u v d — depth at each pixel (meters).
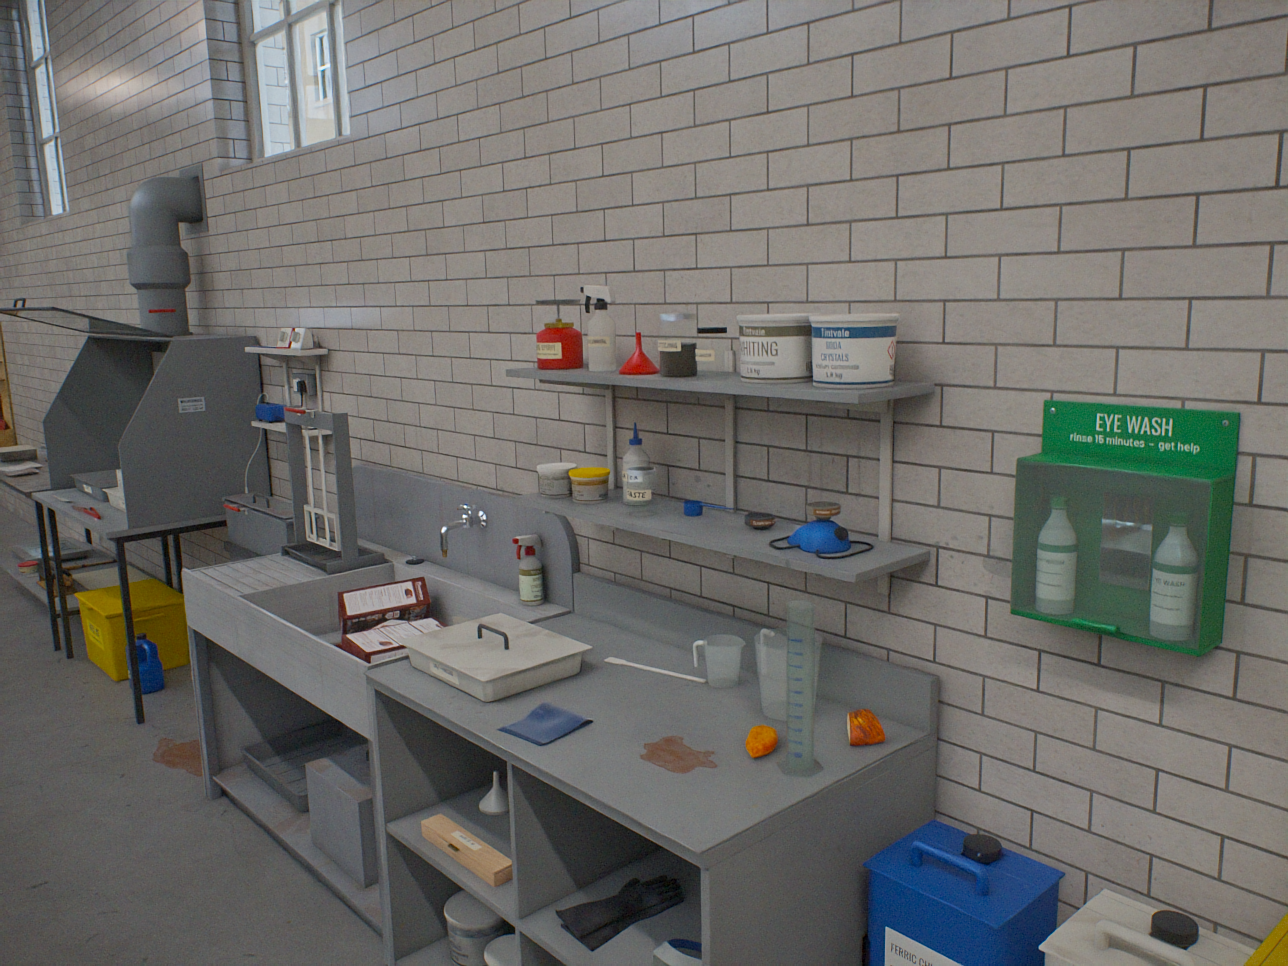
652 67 2.619
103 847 3.547
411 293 3.646
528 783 2.273
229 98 4.761
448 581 3.482
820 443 2.387
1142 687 1.908
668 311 2.698
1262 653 1.748
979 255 2.030
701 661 2.677
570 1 2.815
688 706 2.390
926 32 2.048
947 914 1.881
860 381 2.042
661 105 2.614
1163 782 1.904
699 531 2.407
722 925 1.828
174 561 6.050
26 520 8.931
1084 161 1.855
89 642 5.358
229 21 4.721
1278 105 1.621
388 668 2.680
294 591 3.507
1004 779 2.150
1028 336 1.978
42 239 7.251
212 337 4.648
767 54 2.345
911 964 1.958
